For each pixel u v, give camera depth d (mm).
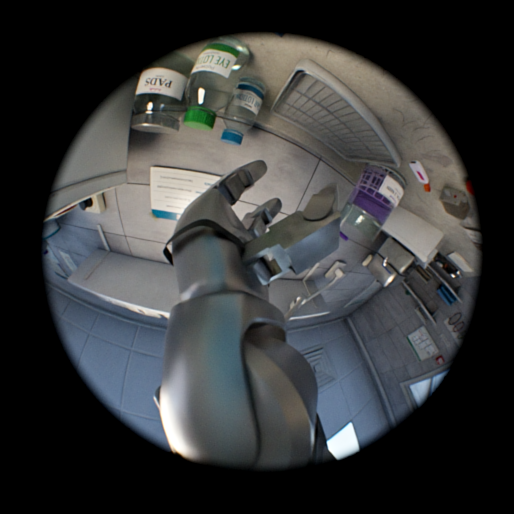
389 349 912
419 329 644
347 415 521
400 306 998
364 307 1539
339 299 997
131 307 255
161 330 898
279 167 276
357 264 654
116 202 216
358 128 115
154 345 747
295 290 542
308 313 455
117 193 202
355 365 1117
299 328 1352
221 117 174
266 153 249
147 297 276
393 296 1136
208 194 69
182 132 175
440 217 121
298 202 349
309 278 628
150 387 440
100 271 227
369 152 162
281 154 254
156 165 204
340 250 529
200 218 55
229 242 55
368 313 1441
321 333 1511
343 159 252
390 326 1040
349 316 1753
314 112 133
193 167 237
